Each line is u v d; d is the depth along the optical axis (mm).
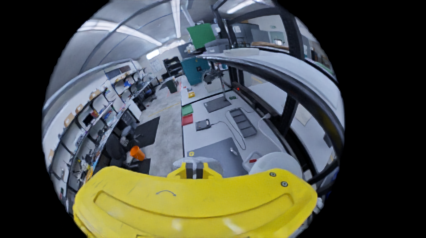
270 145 464
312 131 312
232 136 624
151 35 2318
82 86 1239
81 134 1094
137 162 1825
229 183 63
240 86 787
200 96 1173
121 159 1369
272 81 109
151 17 1006
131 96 3502
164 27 2048
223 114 805
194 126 826
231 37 567
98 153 1232
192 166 109
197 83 1526
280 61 120
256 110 666
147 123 2860
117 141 1349
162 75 6131
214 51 432
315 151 227
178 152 1674
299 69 75
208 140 675
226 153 555
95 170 731
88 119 1367
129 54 3106
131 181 59
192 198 50
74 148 906
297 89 62
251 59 163
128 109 2632
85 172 883
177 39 4598
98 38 493
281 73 85
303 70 69
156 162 1671
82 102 1321
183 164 113
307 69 68
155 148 1946
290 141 487
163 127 2375
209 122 766
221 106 873
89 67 1171
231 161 508
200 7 1056
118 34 949
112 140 1212
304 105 58
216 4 250
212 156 576
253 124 621
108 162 1953
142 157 1799
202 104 1025
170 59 5603
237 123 677
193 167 113
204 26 596
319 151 196
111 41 1018
